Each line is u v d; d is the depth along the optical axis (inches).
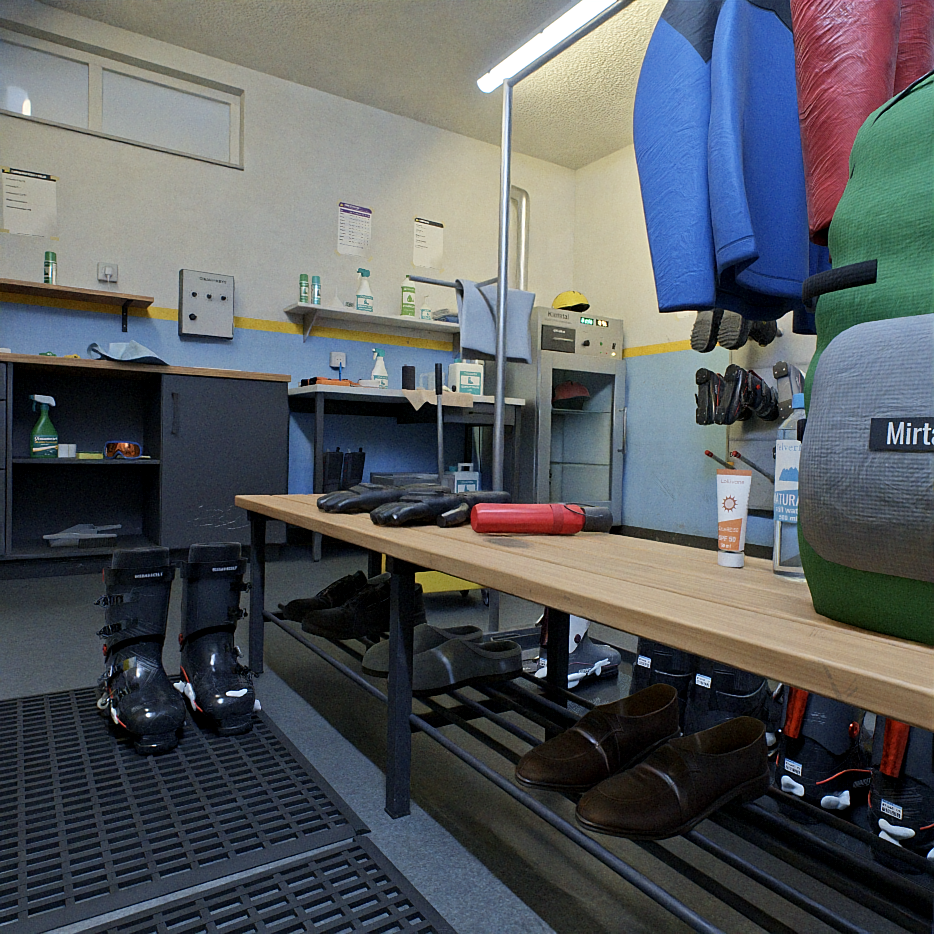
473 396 154.55
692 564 35.99
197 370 124.89
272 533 133.72
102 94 138.49
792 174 53.42
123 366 118.43
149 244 139.66
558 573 32.43
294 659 75.62
